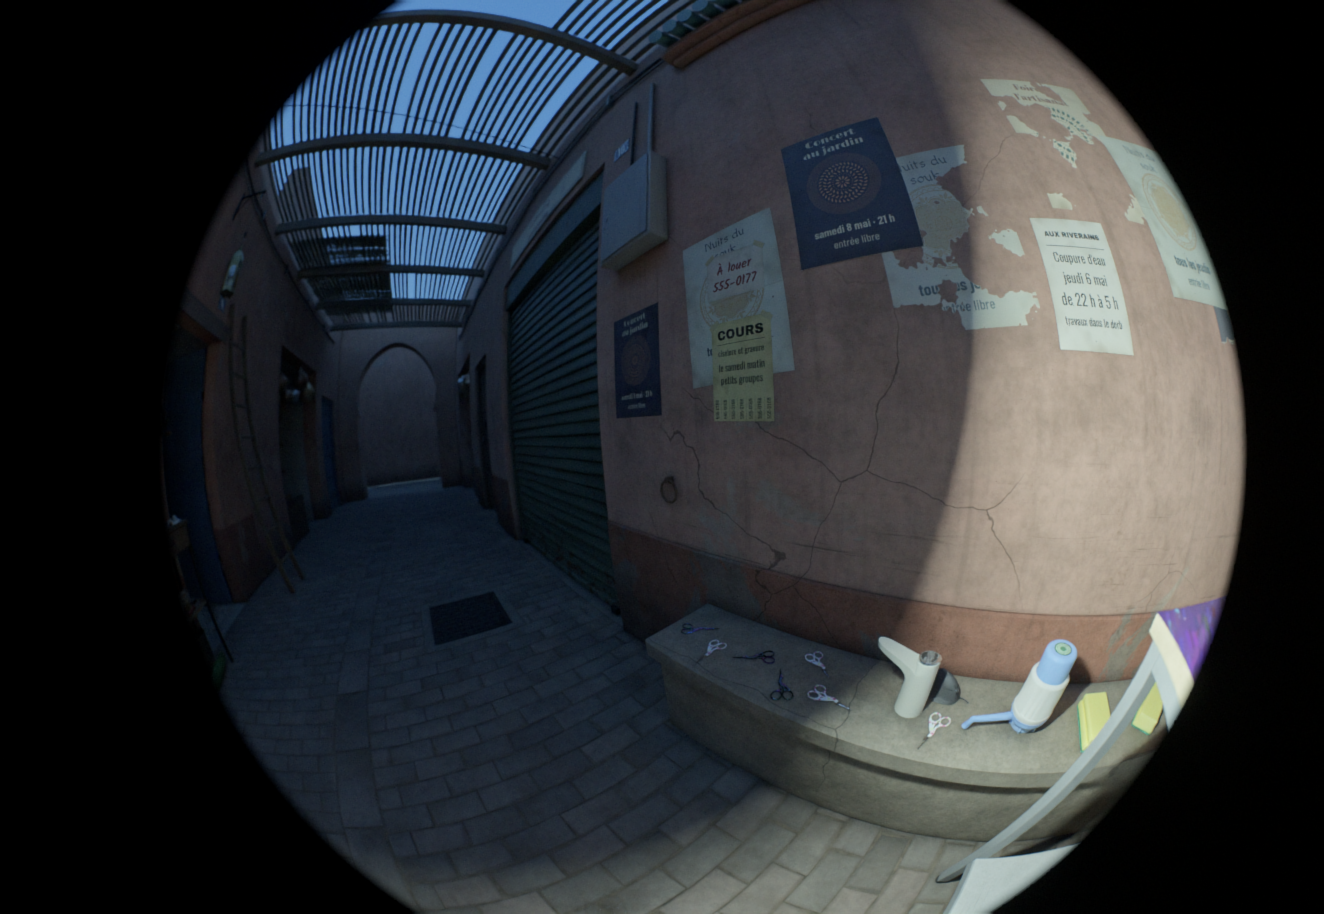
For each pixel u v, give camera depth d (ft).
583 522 6.312
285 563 4.168
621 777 2.163
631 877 0.964
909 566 2.078
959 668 1.695
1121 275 0.625
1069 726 0.587
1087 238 0.760
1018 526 1.497
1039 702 0.807
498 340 9.255
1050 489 1.324
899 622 2.089
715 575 3.418
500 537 9.766
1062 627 1.119
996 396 1.570
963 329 1.662
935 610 1.889
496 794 1.558
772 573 2.917
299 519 6.481
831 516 2.514
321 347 9.248
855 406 2.297
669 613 4.079
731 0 1.429
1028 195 1.004
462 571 6.884
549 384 6.879
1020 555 1.475
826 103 1.815
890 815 1.187
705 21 1.957
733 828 1.552
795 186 2.285
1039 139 0.667
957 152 1.262
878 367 2.136
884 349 2.085
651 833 1.499
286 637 1.825
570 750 2.446
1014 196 1.093
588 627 5.088
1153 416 0.627
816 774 1.700
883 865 0.767
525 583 6.619
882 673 1.999
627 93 3.826
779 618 2.890
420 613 4.613
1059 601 1.199
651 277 3.707
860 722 1.566
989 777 0.716
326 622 3.010
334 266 6.130
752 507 3.051
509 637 4.507
